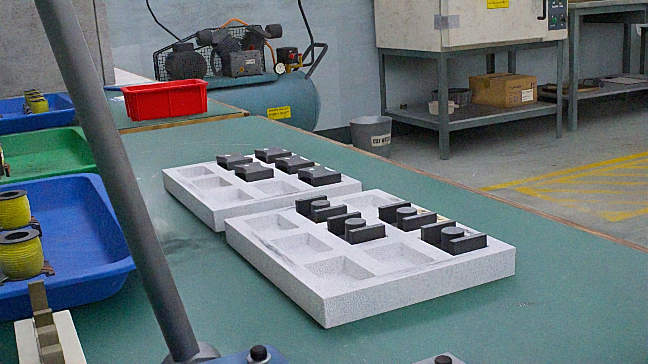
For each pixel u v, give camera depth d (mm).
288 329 433
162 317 256
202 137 1060
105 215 614
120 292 505
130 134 1127
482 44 3889
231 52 3647
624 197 3077
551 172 3556
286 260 491
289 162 738
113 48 3763
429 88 4702
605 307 431
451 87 4779
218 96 3581
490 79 4292
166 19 3855
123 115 1330
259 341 420
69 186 735
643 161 3644
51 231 649
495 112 4116
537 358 379
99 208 643
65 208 722
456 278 468
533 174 3542
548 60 5109
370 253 504
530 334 405
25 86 1782
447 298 461
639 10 4569
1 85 1756
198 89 1275
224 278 519
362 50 4425
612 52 5378
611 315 420
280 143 979
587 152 3909
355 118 4153
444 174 3655
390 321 434
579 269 491
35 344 381
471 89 4380
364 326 430
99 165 236
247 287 500
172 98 1262
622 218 2814
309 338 420
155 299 254
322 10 4250
